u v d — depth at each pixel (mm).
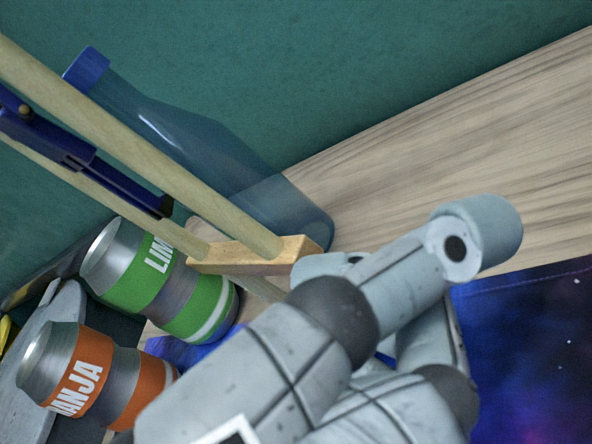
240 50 333
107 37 339
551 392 162
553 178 217
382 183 316
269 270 200
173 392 82
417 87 334
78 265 688
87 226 637
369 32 301
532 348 178
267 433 74
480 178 253
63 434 477
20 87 122
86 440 501
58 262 698
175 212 556
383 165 327
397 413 83
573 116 228
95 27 331
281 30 312
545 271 193
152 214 186
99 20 325
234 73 353
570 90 240
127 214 210
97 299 931
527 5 260
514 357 181
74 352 271
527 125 249
